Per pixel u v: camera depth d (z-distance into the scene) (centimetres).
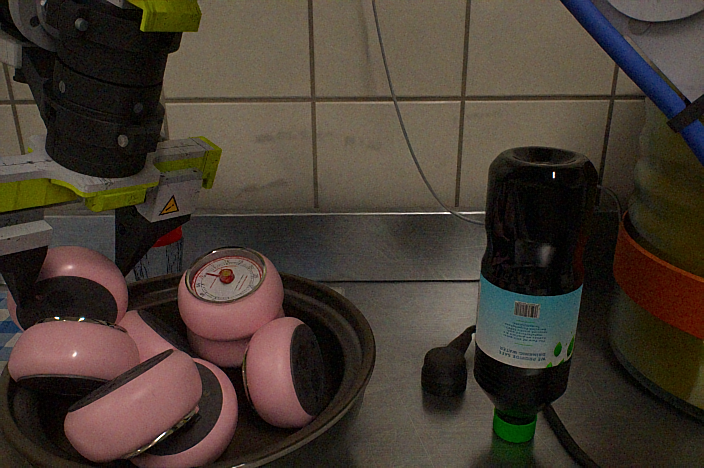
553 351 39.0
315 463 36.1
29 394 39.4
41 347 35.7
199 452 36.8
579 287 38.4
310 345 44.0
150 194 41.0
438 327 58.5
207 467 31.7
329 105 62.9
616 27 19.9
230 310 41.5
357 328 45.0
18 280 36.7
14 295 38.6
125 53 32.4
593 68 61.8
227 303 41.5
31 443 33.4
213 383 39.1
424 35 60.5
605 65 61.7
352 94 62.5
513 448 43.3
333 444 37.0
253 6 59.4
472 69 61.7
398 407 47.6
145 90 34.2
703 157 19.3
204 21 59.8
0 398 36.9
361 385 38.0
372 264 66.4
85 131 33.5
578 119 63.6
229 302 41.5
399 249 65.8
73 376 35.9
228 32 60.2
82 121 33.3
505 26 60.2
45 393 40.0
